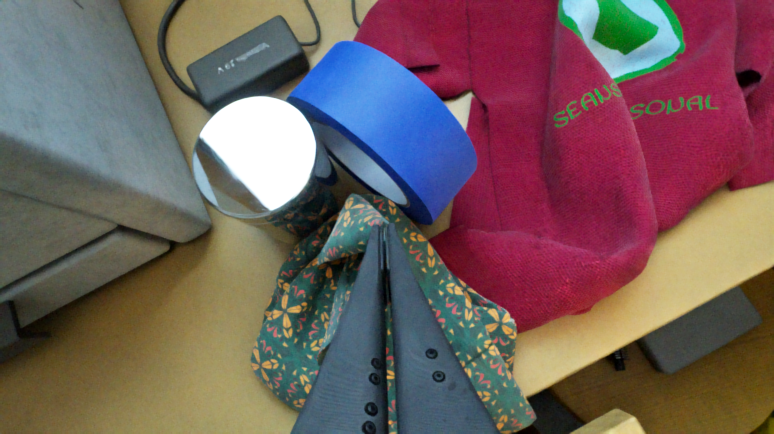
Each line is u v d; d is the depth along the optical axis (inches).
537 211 11.71
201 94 12.75
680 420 20.31
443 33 13.18
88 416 11.95
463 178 9.53
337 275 10.53
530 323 10.42
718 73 10.76
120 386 12.04
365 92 8.16
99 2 12.65
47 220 8.28
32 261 9.32
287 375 10.59
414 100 8.16
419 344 5.00
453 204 12.10
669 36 11.87
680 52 12.03
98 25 11.68
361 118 8.06
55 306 11.72
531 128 12.24
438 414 4.25
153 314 12.41
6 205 7.36
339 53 8.85
